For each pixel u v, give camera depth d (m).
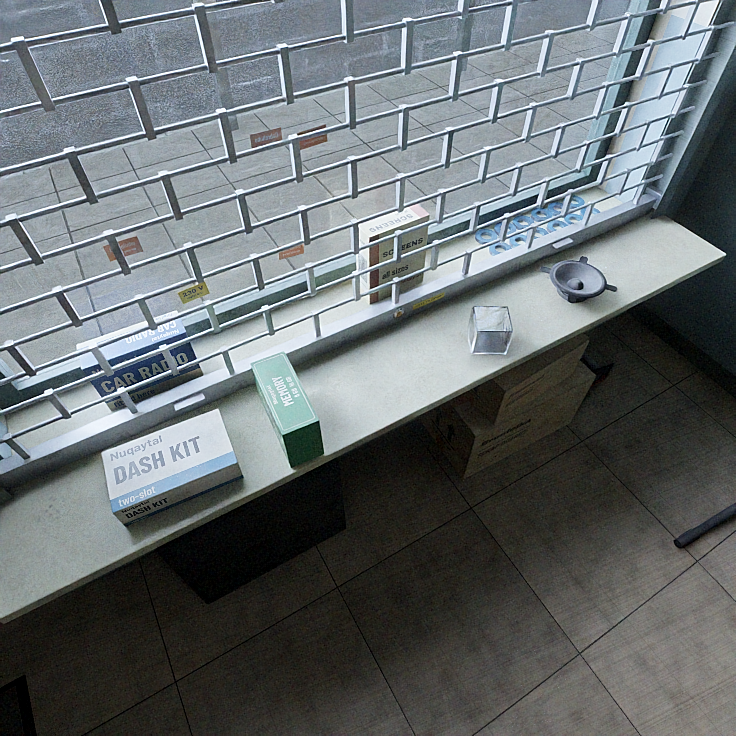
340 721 1.182
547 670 1.244
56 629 1.310
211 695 1.217
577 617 1.321
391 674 1.243
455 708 1.197
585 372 1.506
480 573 1.395
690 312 1.790
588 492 1.542
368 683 1.231
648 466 1.595
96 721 1.183
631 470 1.587
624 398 1.763
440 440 1.609
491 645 1.281
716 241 1.608
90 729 1.173
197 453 0.918
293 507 1.197
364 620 1.322
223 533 1.109
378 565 1.411
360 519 1.496
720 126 1.452
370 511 1.511
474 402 1.421
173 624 1.318
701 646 1.271
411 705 1.202
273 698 1.213
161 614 1.333
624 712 1.186
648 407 1.736
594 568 1.400
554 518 1.492
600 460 1.612
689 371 1.835
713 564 1.401
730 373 1.738
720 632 1.291
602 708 1.192
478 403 1.404
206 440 0.935
